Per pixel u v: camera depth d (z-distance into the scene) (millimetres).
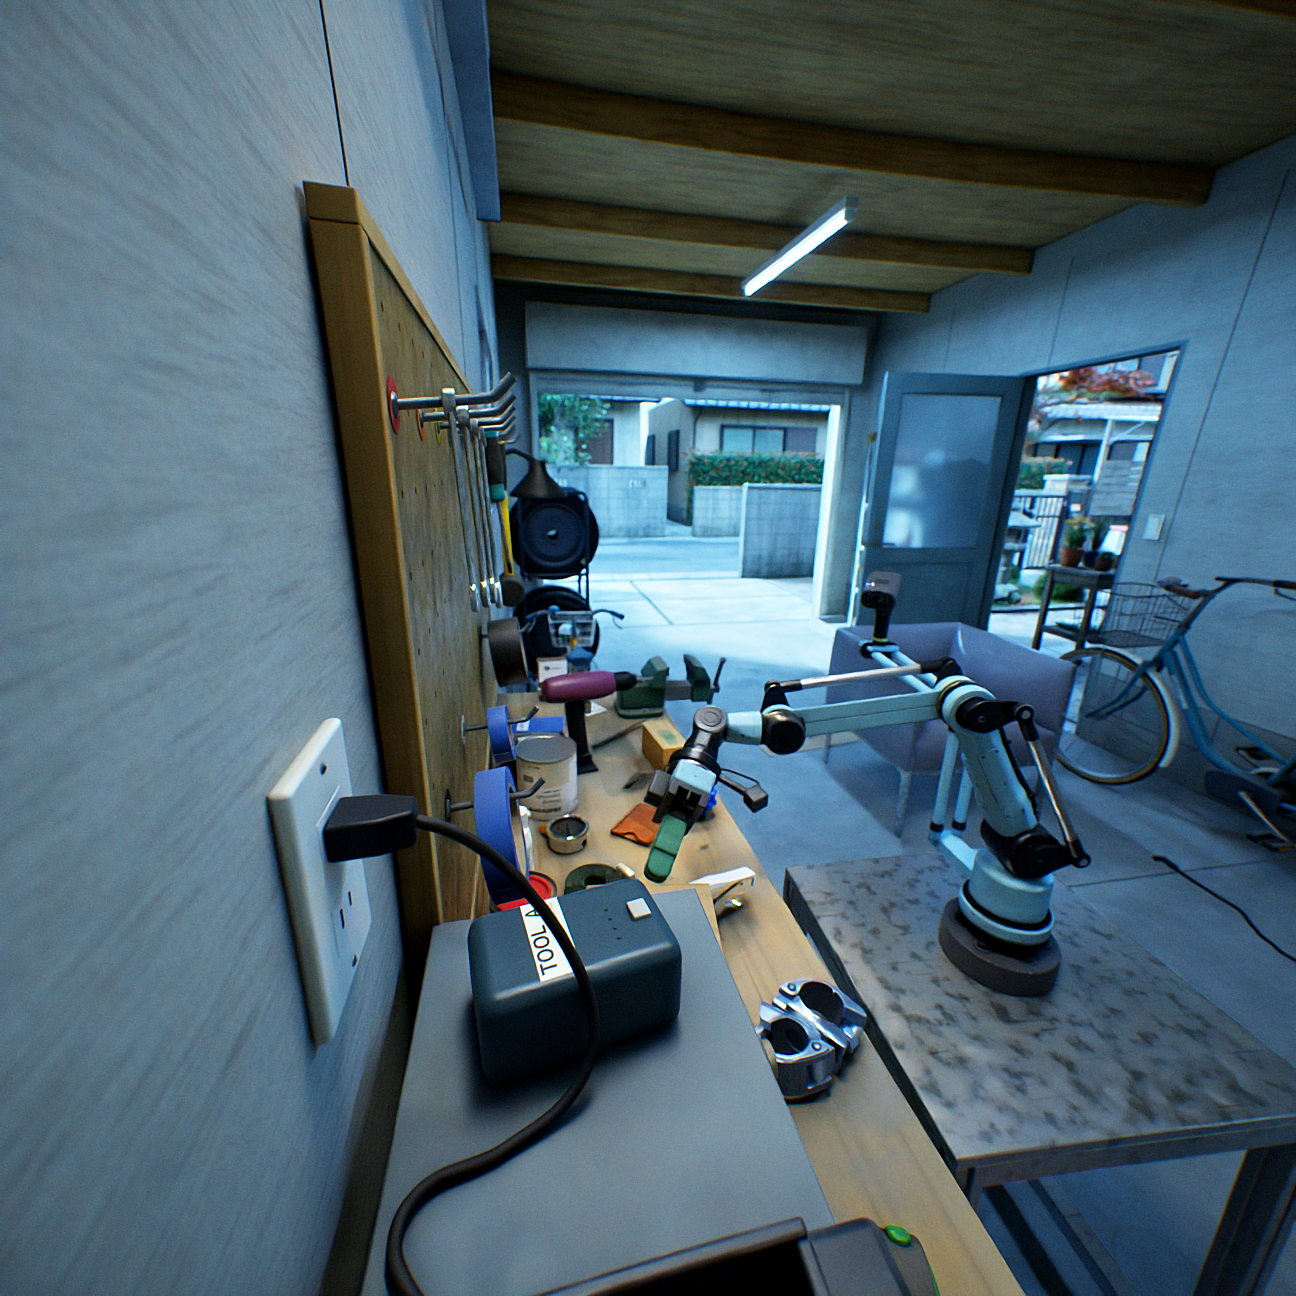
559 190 2837
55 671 122
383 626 345
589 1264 244
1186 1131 711
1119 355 3084
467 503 835
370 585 337
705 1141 285
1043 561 8816
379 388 310
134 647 146
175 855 158
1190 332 2782
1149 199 2670
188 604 169
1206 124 2359
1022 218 3116
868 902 1039
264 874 208
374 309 305
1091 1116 713
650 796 730
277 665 226
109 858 135
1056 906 1042
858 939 957
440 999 356
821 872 1114
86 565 132
